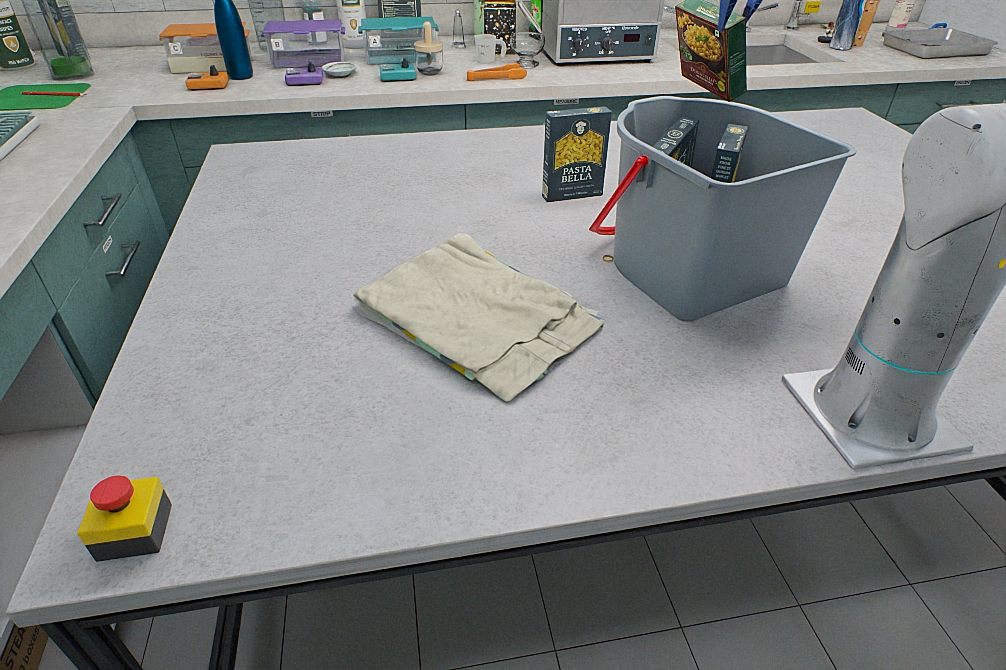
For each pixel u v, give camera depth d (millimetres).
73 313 1305
